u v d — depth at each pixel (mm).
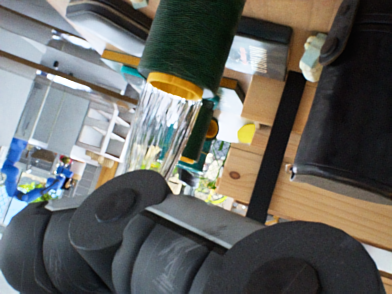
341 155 289
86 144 5151
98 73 4708
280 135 517
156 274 72
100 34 526
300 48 457
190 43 271
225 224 73
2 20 3147
